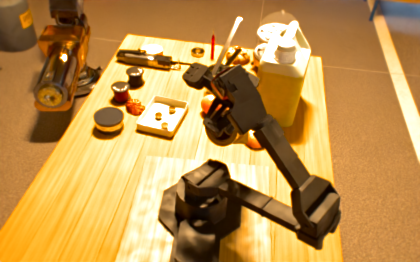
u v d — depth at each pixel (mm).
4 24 3037
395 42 3649
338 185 2348
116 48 3327
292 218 843
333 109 2880
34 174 2289
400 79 3209
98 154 1217
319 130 1354
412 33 3788
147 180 1137
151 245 985
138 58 1560
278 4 4122
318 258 997
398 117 2850
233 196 915
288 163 764
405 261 2009
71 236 1007
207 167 990
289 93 1269
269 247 999
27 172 2297
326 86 3088
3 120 2606
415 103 2983
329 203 782
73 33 2564
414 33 3790
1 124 2577
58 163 1182
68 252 974
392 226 2158
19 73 2989
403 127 2772
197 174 972
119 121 1265
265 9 4022
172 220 1031
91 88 2820
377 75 3237
